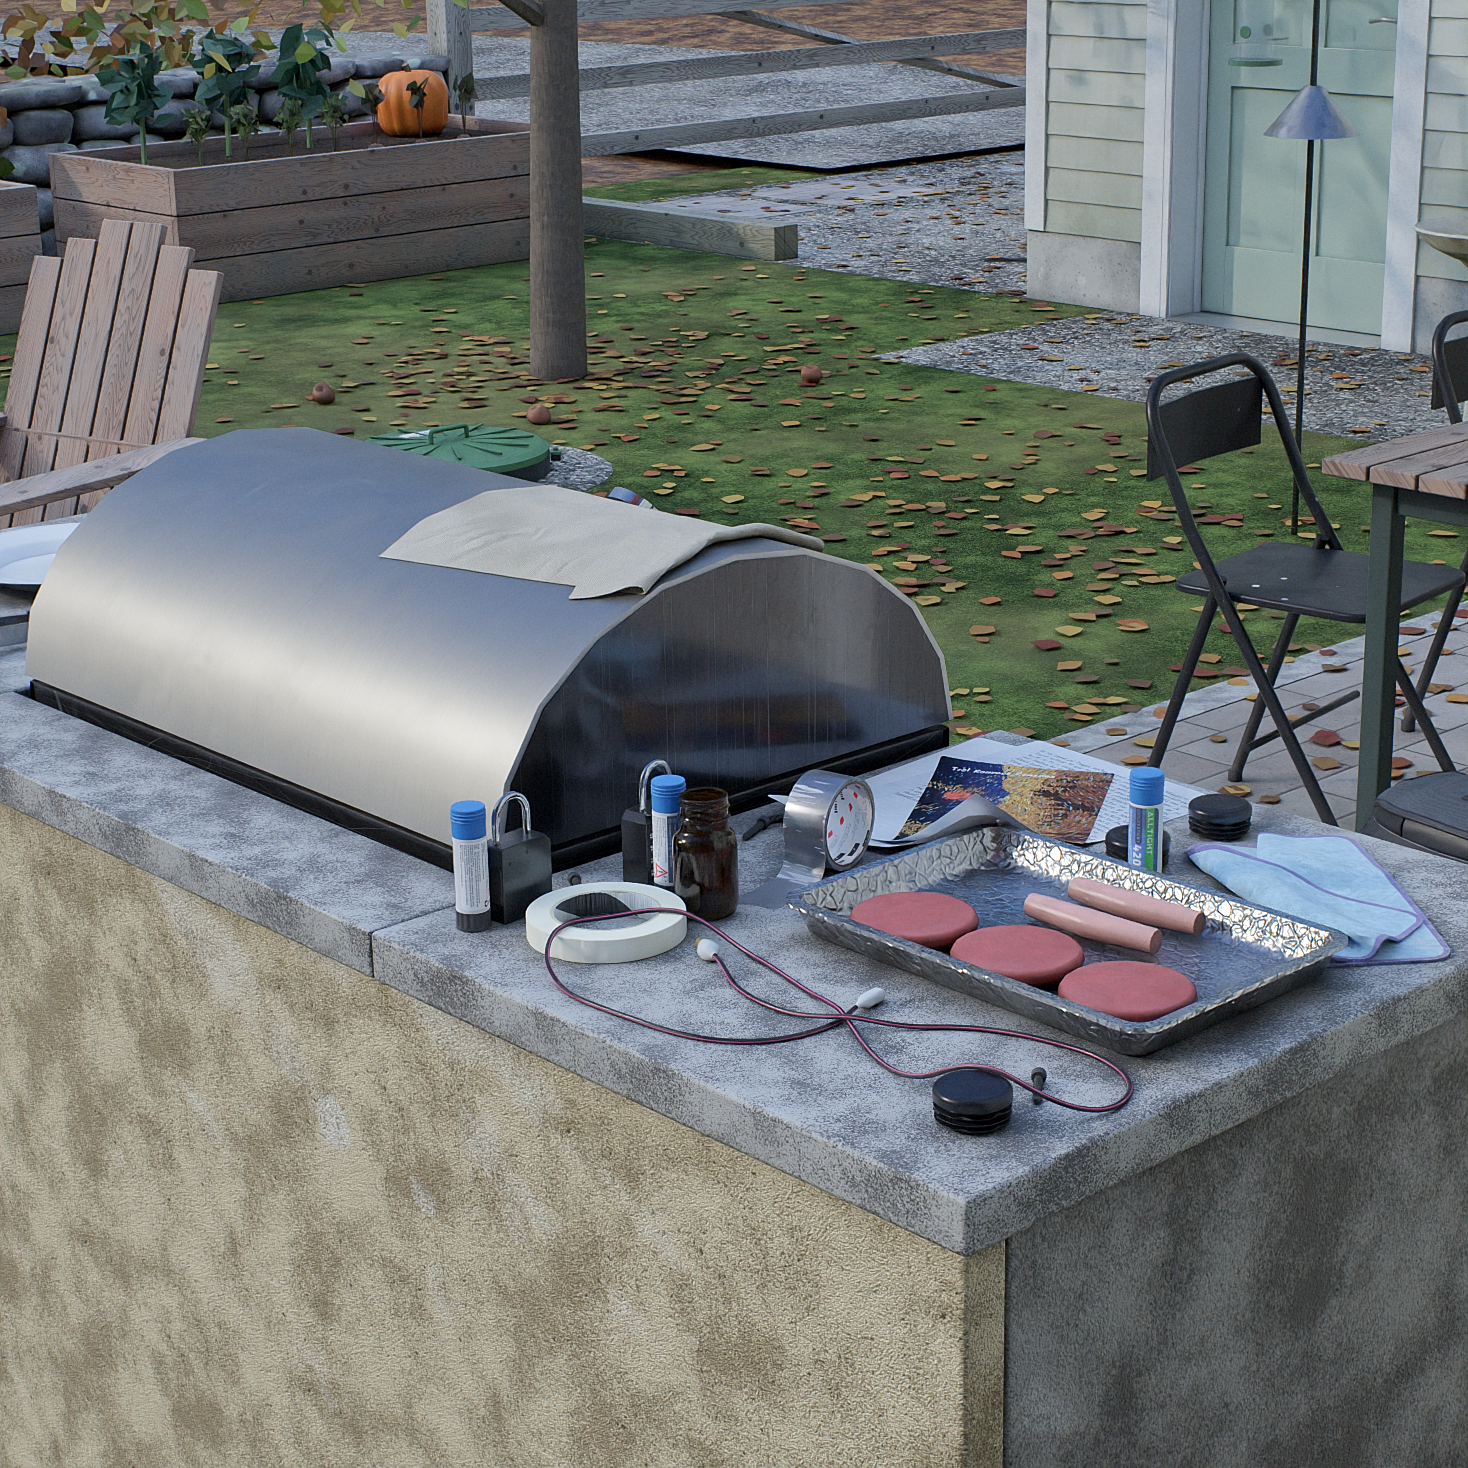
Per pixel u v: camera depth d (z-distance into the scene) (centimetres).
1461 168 880.8
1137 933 198.7
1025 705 558.5
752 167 1429.0
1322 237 946.6
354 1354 227.2
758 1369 187.4
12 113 1105.7
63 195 1084.9
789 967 199.4
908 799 232.6
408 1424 223.3
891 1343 176.5
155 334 552.1
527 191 1133.3
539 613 223.4
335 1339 228.9
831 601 234.6
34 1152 263.5
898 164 1429.5
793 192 1327.3
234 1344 242.2
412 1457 223.9
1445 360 516.4
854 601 236.4
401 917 209.9
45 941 252.0
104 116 1080.6
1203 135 969.8
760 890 213.7
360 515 247.9
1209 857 214.3
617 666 220.0
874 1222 175.1
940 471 759.0
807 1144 175.1
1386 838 342.7
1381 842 221.2
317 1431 234.7
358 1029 215.6
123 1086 246.9
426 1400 220.4
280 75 1122.2
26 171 1107.0
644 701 222.7
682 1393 194.5
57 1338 268.9
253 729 239.2
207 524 256.0
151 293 555.0
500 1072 202.4
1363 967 197.5
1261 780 512.1
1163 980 190.9
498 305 1034.4
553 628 220.9
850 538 690.4
